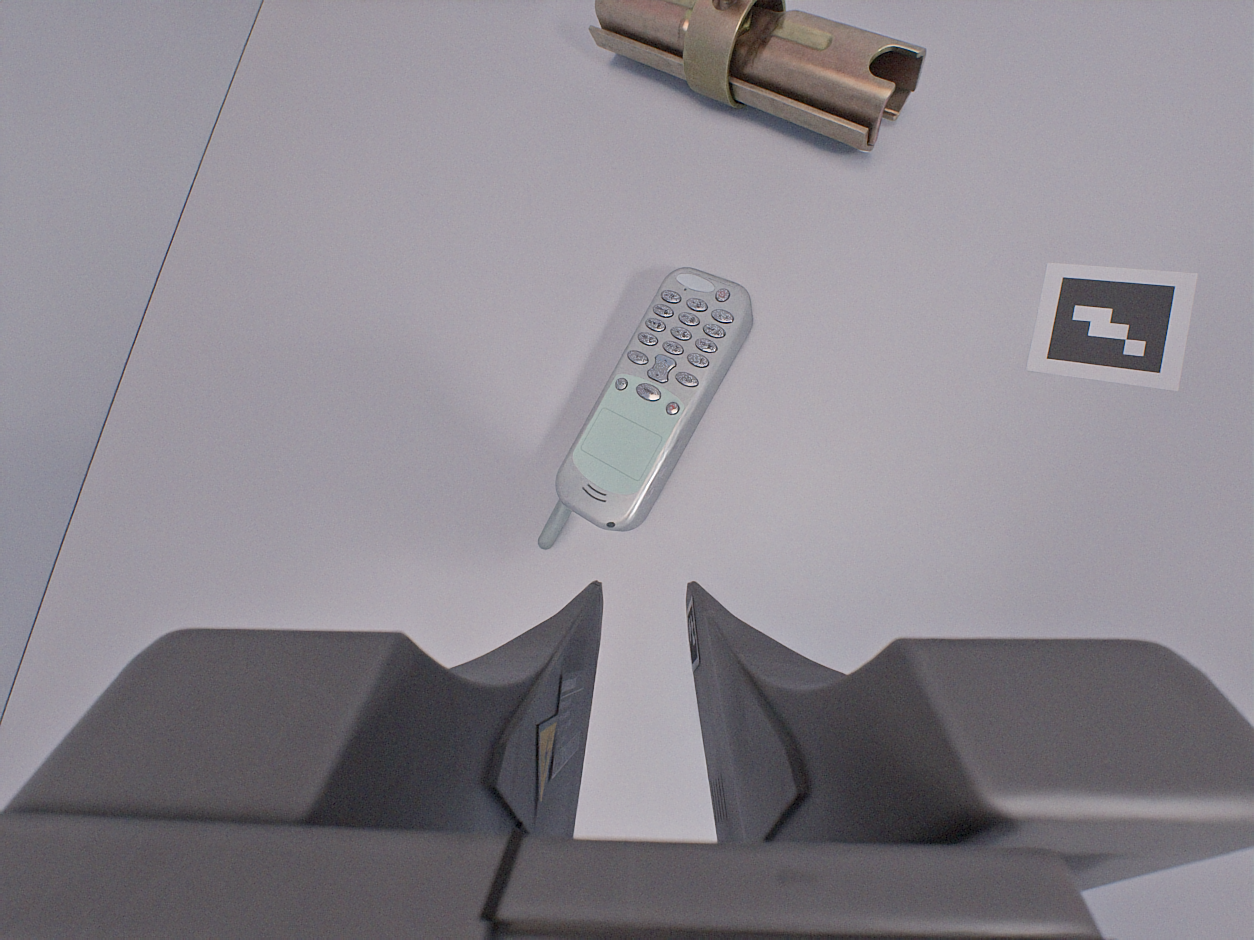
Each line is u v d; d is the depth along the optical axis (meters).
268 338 0.349
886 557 0.196
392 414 0.296
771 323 0.228
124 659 0.340
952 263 0.207
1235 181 0.179
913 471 0.198
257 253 0.371
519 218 0.291
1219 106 0.185
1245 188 0.177
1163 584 0.166
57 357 0.367
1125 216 0.189
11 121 0.322
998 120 0.211
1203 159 0.183
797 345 0.223
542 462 0.256
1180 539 0.167
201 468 0.348
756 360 0.228
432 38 0.348
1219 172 0.181
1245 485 0.163
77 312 0.372
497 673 0.067
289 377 0.334
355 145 0.355
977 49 0.219
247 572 0.314
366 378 0.309
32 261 0.345
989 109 0.213
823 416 0.213
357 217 0.340
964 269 0.205
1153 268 0.183
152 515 0.358
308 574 0.296
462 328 0.290
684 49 0.230
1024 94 0.209
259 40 0.428
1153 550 0.169
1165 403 0.175
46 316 0.357
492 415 0.272
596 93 0.288
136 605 0.346
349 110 0.365
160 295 0.407
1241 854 0.148
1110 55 0.200
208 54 0.412
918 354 0.205
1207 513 0.165
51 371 0.366
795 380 0.220
